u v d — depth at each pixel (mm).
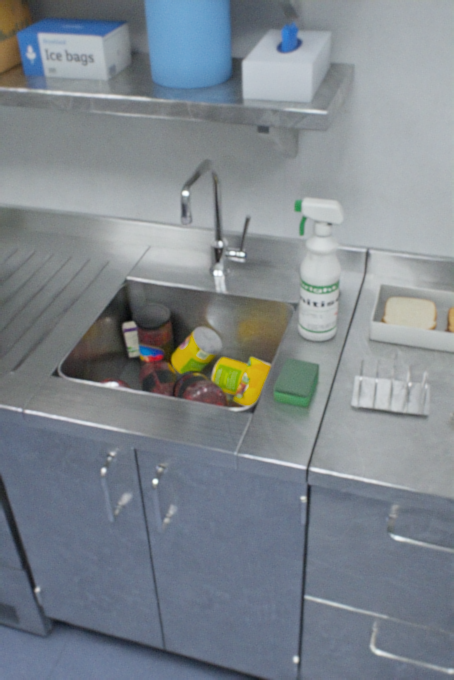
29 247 1813
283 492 1276
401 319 1462
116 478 1399
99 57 1358
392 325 1421
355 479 1167
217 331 1691
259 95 1258
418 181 1520
